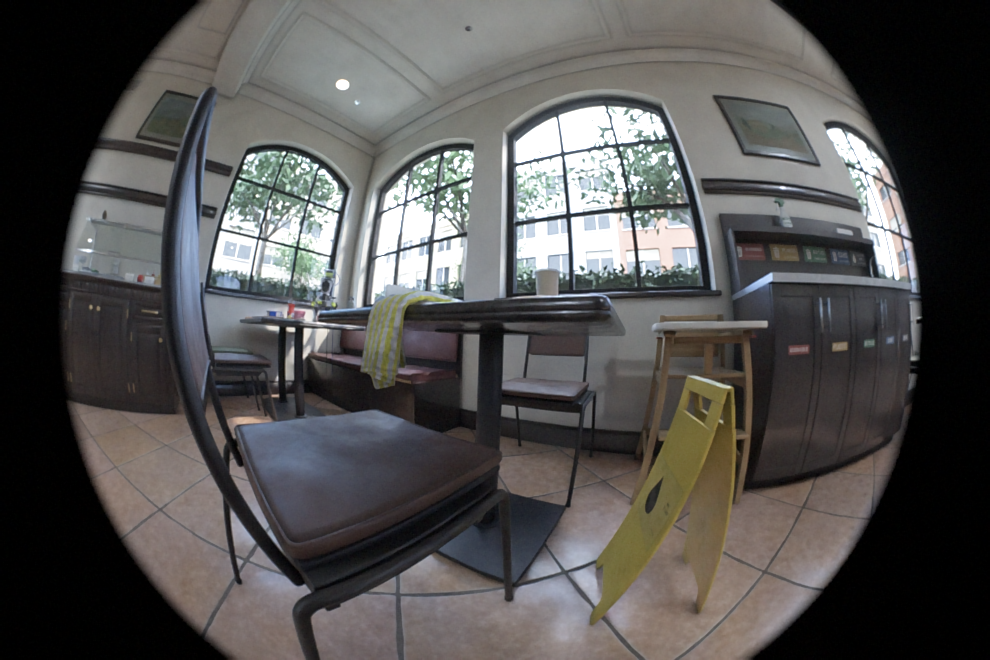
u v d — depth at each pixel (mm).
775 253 901
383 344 434
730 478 273
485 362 765
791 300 573
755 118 854
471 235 2031
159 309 754
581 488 985
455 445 437
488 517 718
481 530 689
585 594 388
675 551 455
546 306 337
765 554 223
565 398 937
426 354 2021
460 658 200
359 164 2853
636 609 285
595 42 1316
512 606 374
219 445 791
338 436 416
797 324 550
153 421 562
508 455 1397
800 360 528
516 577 468
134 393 490
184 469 451
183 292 114
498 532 680
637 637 190
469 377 1921
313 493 220
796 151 686
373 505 231
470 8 1083
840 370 370
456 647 233
